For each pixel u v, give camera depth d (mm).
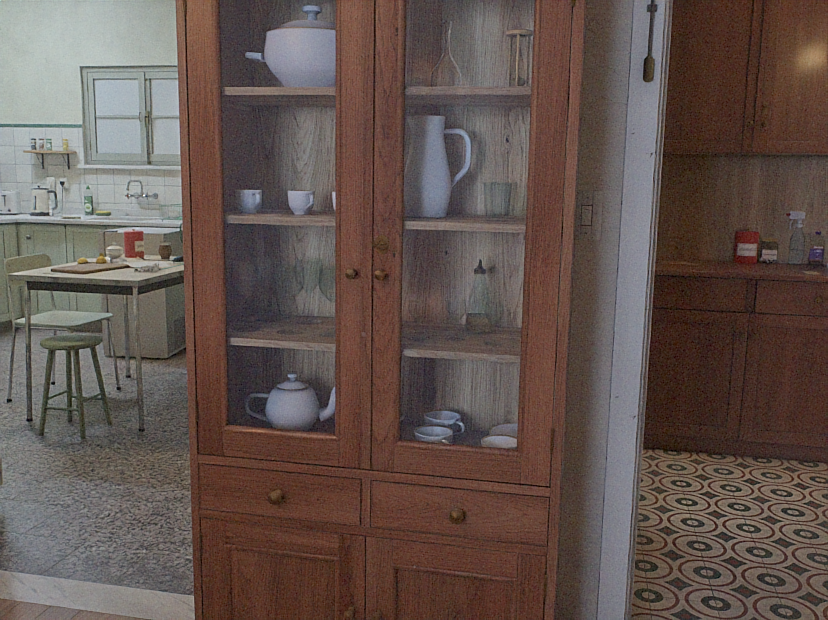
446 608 1775
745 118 3759
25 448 3759
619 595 2038
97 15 6508
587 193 1906
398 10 1581
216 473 1831
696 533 2993
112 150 6719
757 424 3765
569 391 1999
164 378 5036
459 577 1757
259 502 1820
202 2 1660
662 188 4159
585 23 1709
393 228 1654
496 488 1698
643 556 2809
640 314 1915
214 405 1804
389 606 1795
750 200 4081
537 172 1577
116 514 3068
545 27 1530
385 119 1621
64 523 2983
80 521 3002
